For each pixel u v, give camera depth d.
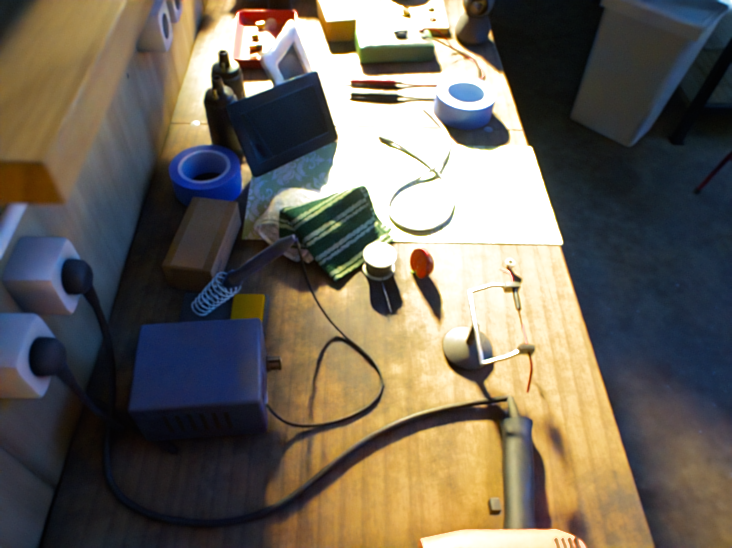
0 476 0.545
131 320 0.796
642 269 2.091
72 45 0.257
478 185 0.988
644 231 2.213
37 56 0.250
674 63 2.176
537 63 2.945
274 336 0.786
